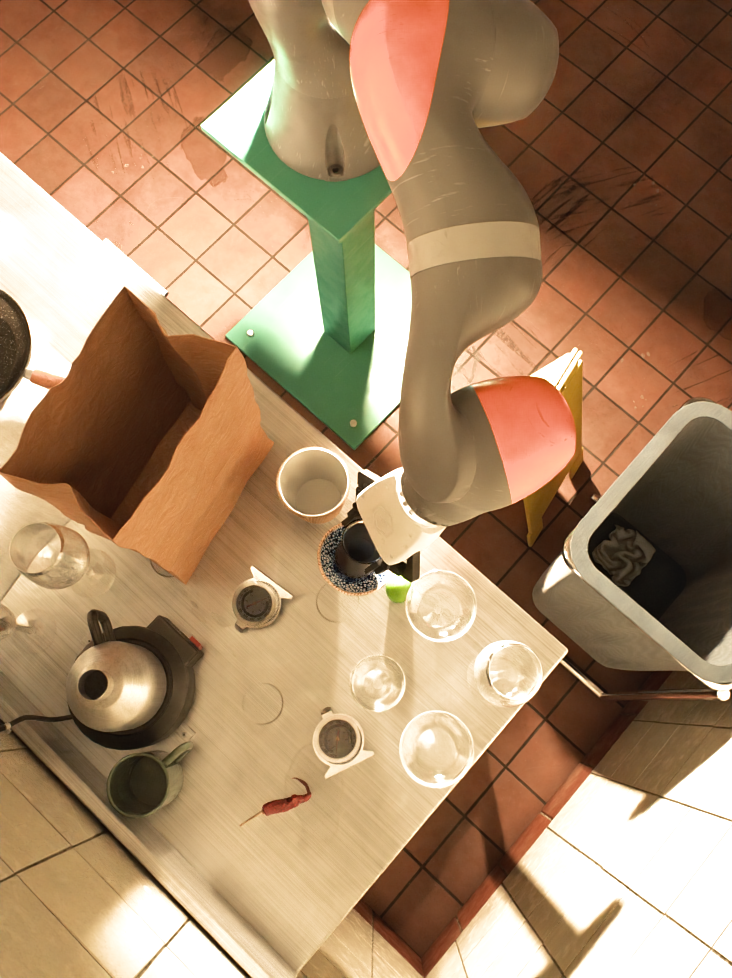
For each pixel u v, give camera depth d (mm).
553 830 1783
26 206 1376
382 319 2268
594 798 1706
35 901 796
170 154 2402
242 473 1215
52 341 1322
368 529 1047
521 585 2118
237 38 2492
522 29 794
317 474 1252
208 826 1157
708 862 1091
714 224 2351
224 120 1444
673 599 1977
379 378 2230
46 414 949
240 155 1428
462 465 795
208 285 2308
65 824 997
